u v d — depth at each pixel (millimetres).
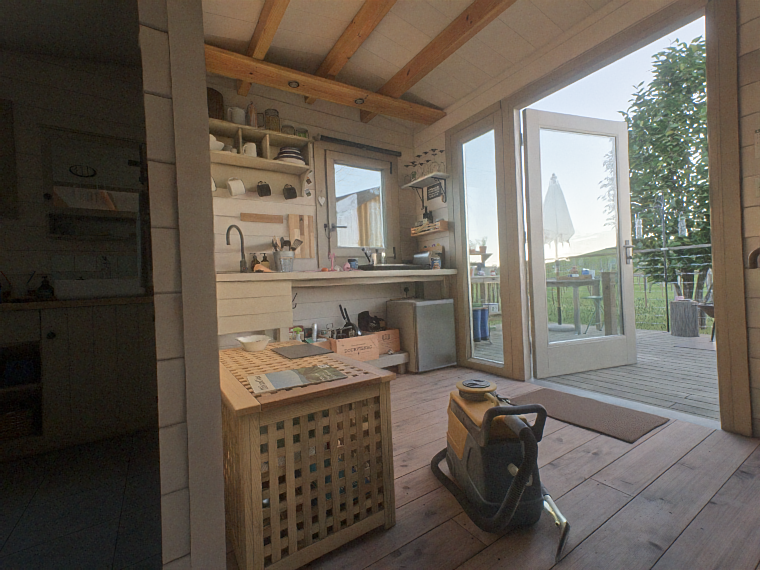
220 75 2626
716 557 984
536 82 2483
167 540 737
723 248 1712
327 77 2630
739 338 1679
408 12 2252
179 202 761
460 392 1350
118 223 2277
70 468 1639
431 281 3516
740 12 1662
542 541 1054
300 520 975
